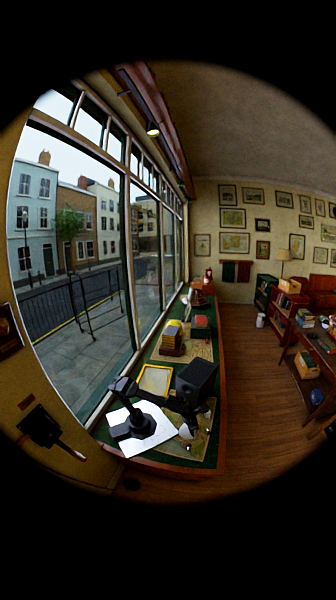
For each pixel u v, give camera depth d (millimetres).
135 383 608
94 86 340
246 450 715
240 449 744
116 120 701
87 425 596
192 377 795
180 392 828
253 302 3995
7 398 189
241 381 1599
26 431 180
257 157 2138
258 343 2316
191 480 505
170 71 534
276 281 2810
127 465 620
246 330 2776
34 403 271
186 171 2081
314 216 2906
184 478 492
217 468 380
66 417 376
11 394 207
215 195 3578
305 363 1216
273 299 2707
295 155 1619
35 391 292
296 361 1438
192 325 1709
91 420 639
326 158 1217
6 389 198
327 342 918
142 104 586
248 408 1187
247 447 743
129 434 607
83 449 383
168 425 694
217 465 399
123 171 968
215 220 3754
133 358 1289
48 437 229
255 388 1437
